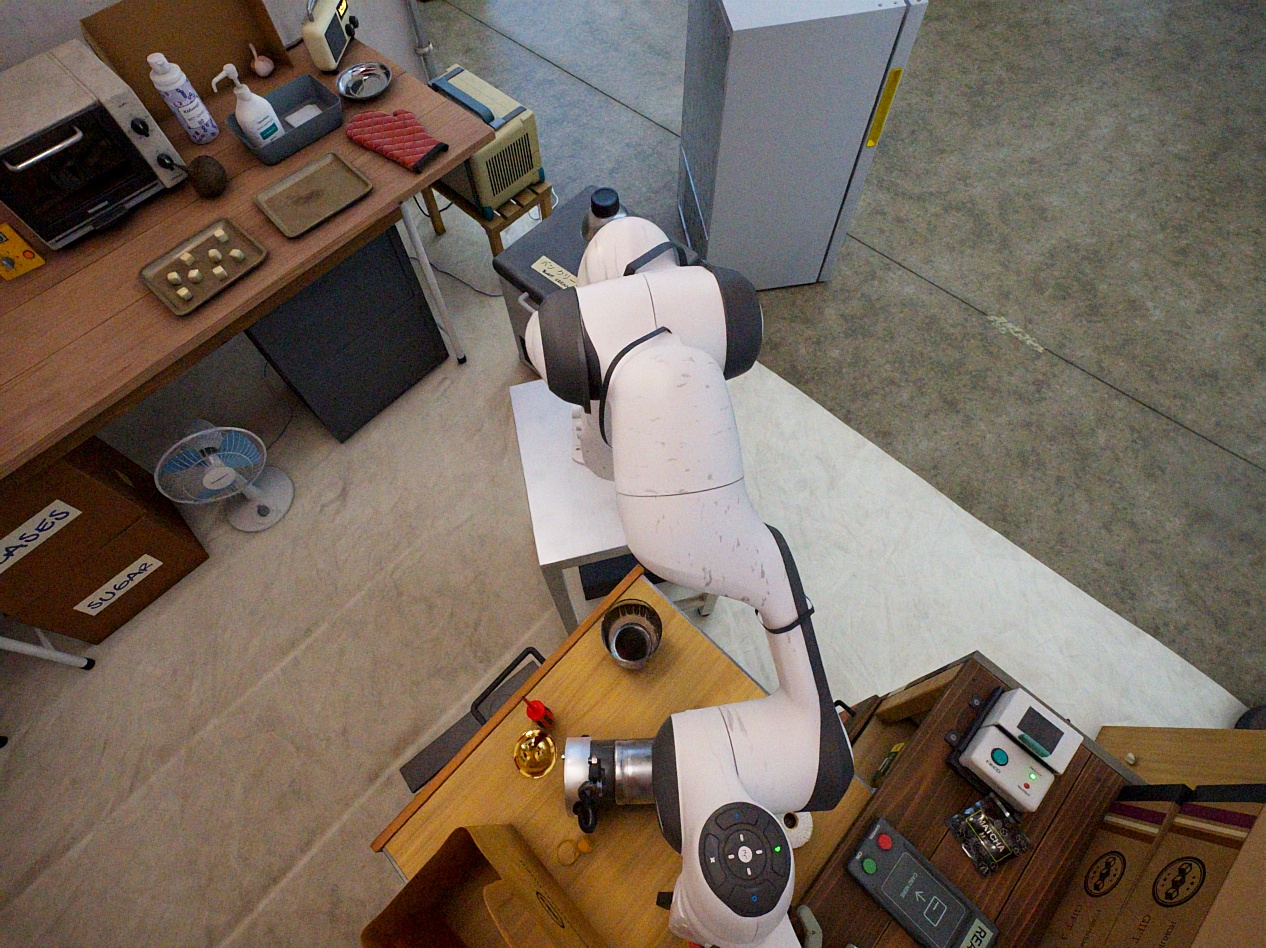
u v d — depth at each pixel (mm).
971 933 732
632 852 826
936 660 1615
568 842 835
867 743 1174
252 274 1390
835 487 1842
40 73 1372
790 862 469
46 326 1354
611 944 783
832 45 1489
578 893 809
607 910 799
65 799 1587
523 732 900
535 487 1190
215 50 1643
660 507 496
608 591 1555
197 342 1334
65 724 1669
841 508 1814
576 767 791
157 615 1789
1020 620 1649
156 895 1481
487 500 1890
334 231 1436
